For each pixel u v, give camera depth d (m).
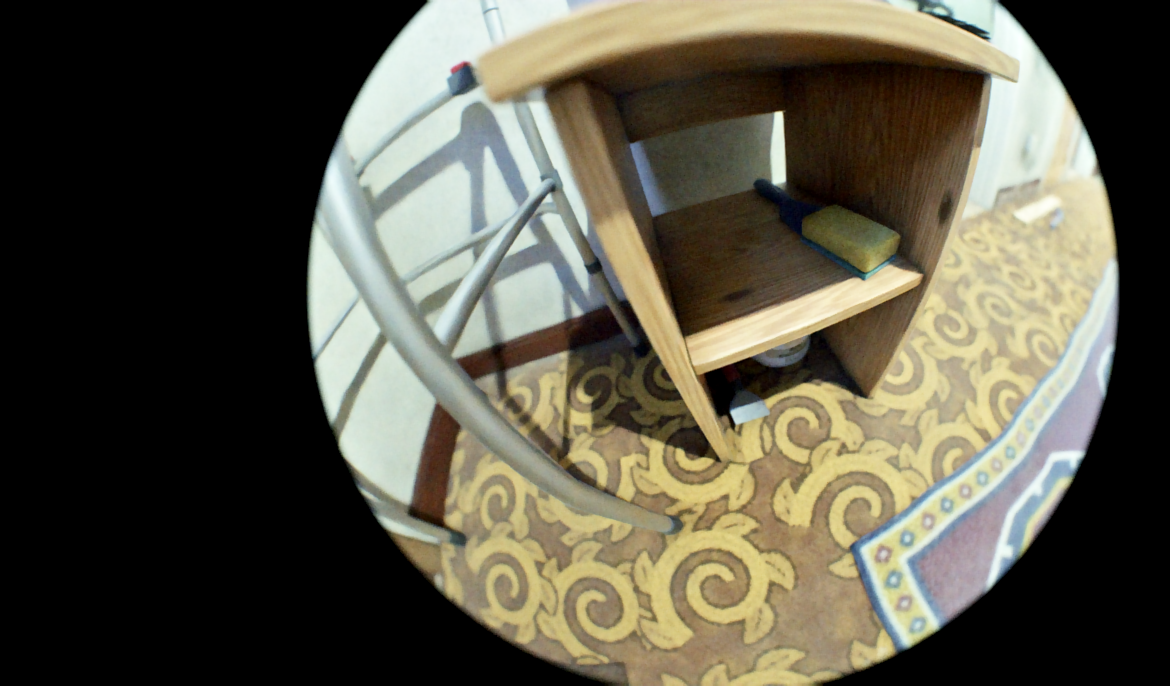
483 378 0.664
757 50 0.117
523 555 0.309
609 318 0.677
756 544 0.323
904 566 0.233
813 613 0.221
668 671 0.167
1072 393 0.286
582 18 0.057
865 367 0.452
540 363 0.682
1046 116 0.649
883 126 0.249
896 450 0.383
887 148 0.258
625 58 0.075
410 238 0.385
